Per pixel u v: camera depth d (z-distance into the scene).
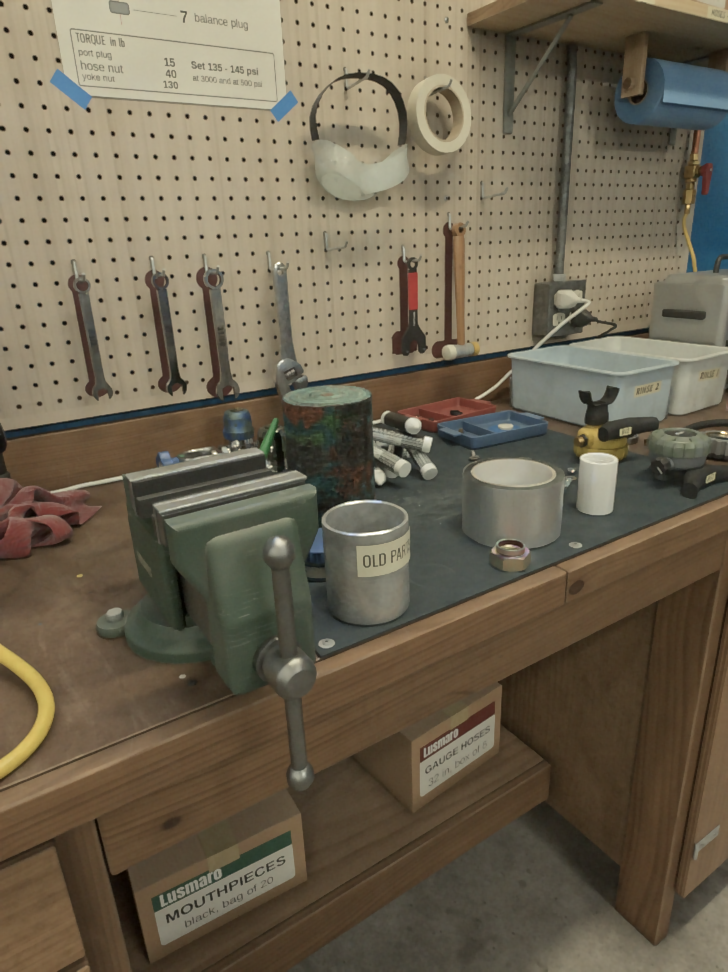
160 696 0.492
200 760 0.469
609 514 0.770
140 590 0.647
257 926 1.016
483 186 1.167
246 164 0.936
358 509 0.603
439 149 1.041
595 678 1.164
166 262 0.913
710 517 0.781
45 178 0.808
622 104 1.211
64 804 0.420
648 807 1.114
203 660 0.532
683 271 1.564
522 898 1.272
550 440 1.056
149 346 0.933
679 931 1.201
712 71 1.224
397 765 1.203
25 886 0.432
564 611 0.721
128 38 0.813
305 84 0.950
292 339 1.007
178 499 0.421
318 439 0.710
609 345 1.392
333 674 0.517
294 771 0.443
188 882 0.959
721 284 1.228
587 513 0.770
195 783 0.509
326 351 1.092
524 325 1.326
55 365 0.873
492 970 1.149
